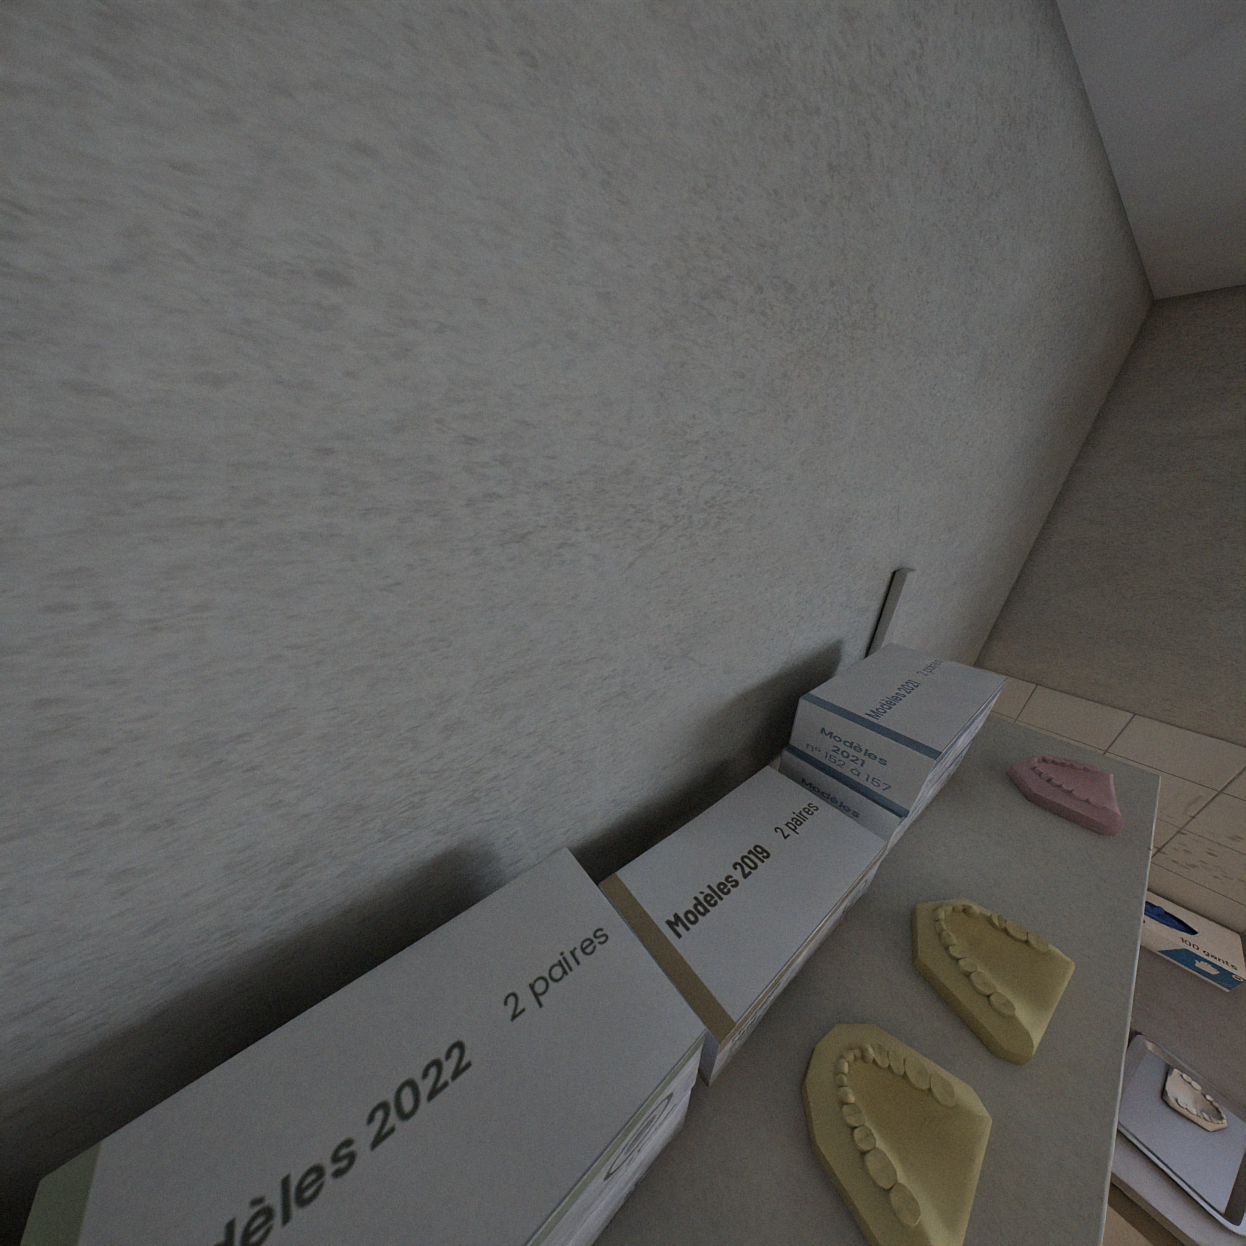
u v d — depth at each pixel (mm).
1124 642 847
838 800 311
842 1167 168
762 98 147
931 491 400
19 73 68
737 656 291
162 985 138
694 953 203
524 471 146
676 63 127
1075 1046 211
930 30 182
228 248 88
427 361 117
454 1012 139
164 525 98
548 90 111
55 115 72
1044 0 222
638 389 162
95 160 75
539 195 118
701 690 279
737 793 297
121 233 80
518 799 210
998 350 367
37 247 75
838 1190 169
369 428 115
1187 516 739
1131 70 271
